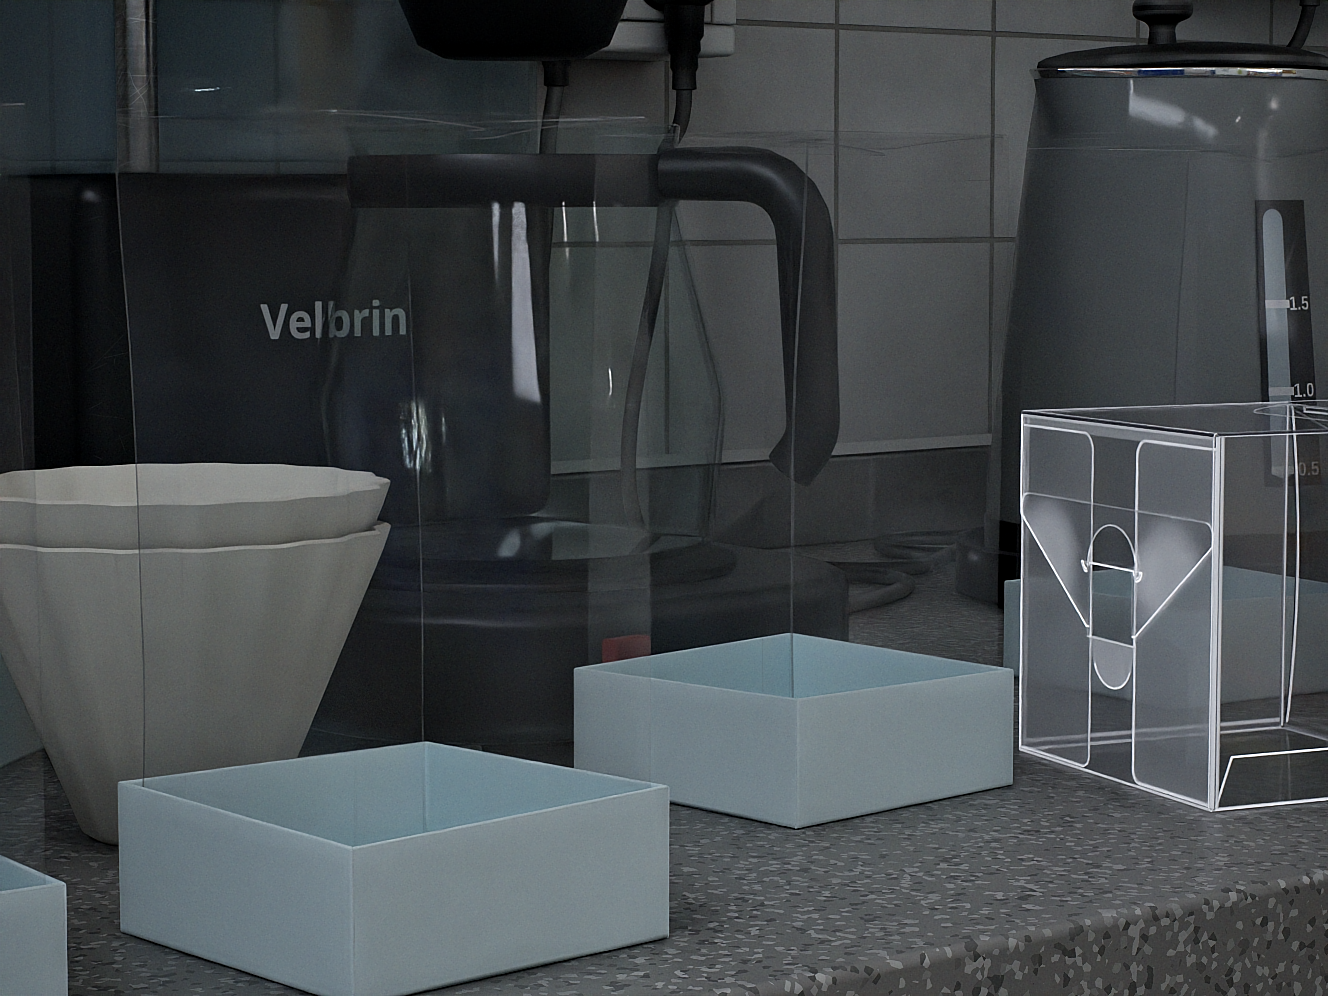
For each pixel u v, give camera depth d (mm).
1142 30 1532
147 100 968
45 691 739
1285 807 802
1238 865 732
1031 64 1487
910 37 1438
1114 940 682
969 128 1465
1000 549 1216
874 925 672
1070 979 675
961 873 724
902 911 685
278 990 617
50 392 1007
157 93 972
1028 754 880
